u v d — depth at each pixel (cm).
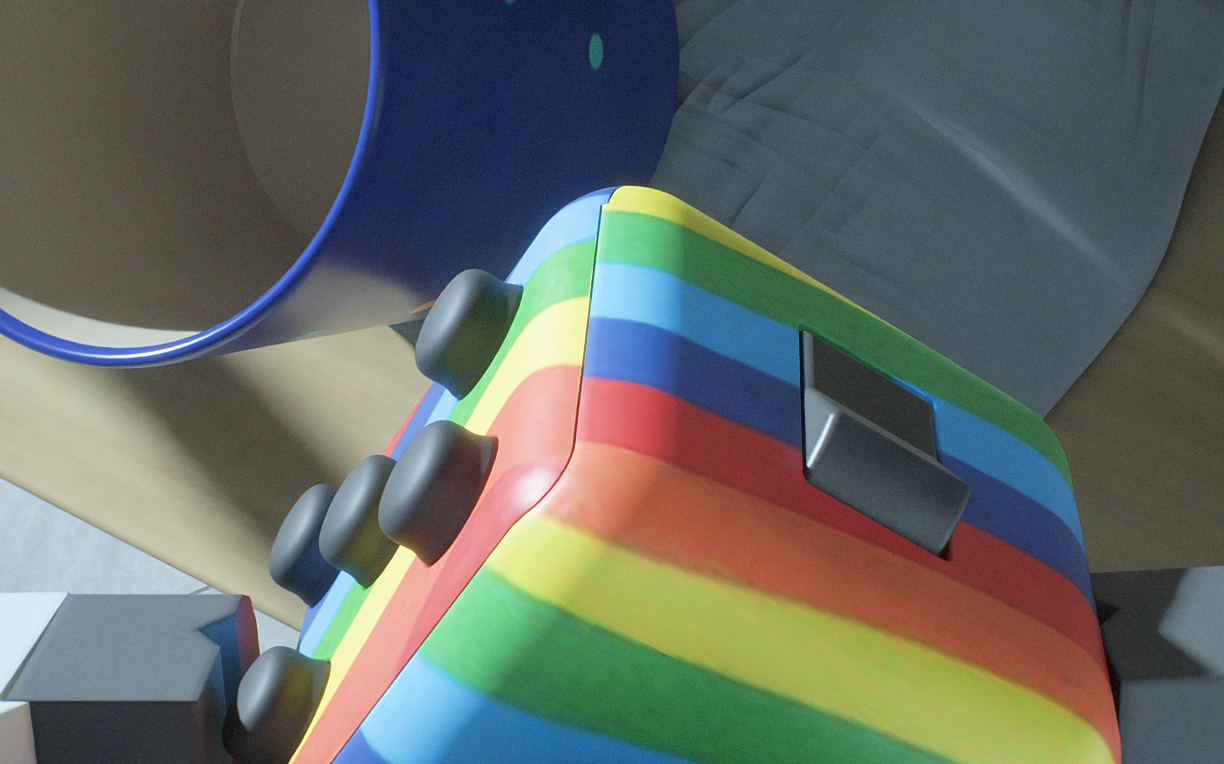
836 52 37.5
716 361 11.2
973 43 36.7
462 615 10.4
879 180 37.7
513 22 32.0
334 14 39.2
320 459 41.1
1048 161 36.8
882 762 10.5
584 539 10.1
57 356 30.8
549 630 10.2
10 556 130.2
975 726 10.6
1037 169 36.8
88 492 42.6
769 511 10.5
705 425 10.7
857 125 37.6
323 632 12.2
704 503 10.3
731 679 10.3
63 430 42.6
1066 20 36.2
